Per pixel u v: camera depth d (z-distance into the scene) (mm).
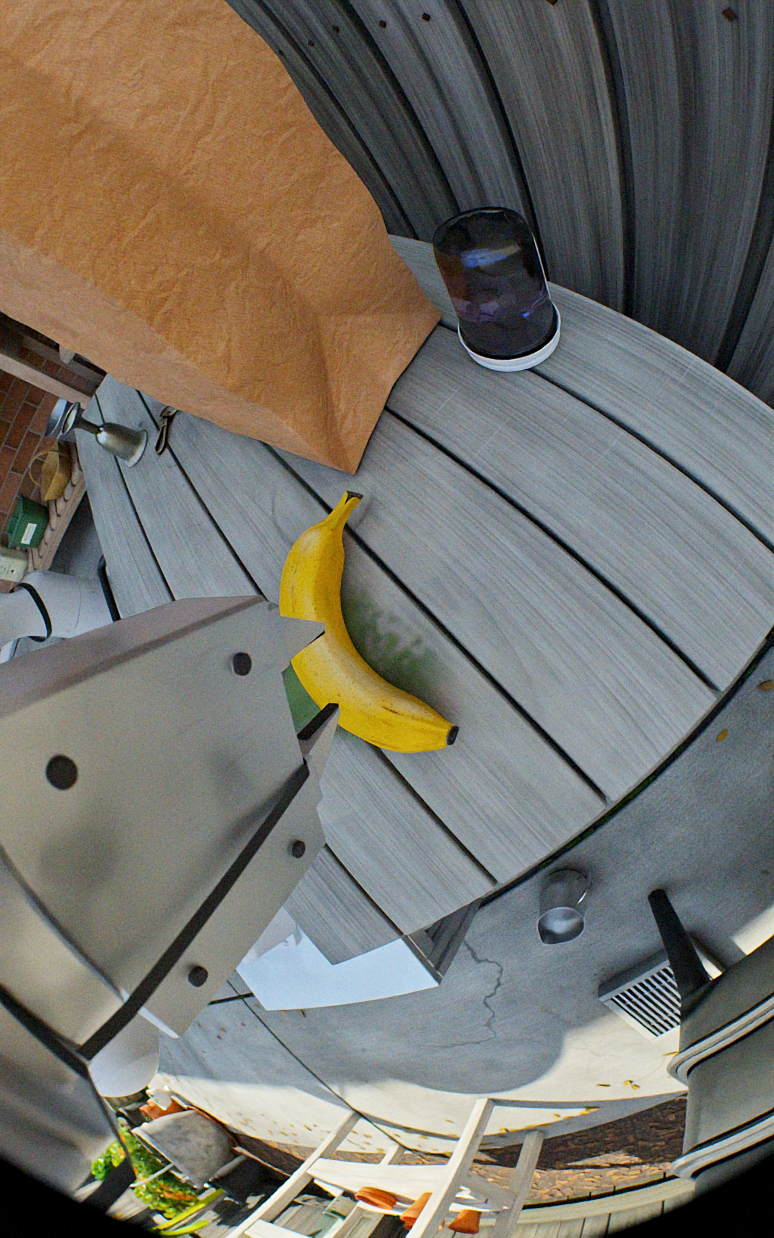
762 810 457
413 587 259
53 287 118
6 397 1189
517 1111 390
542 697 212
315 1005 388
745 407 180
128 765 63
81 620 558
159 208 112
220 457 371
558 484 230
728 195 129
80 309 145
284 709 115
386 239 211
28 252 82
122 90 65
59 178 71
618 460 216
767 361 220
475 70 154
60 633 537
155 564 389
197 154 110
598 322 233
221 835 82
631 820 577
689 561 188
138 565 403
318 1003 387
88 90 57
